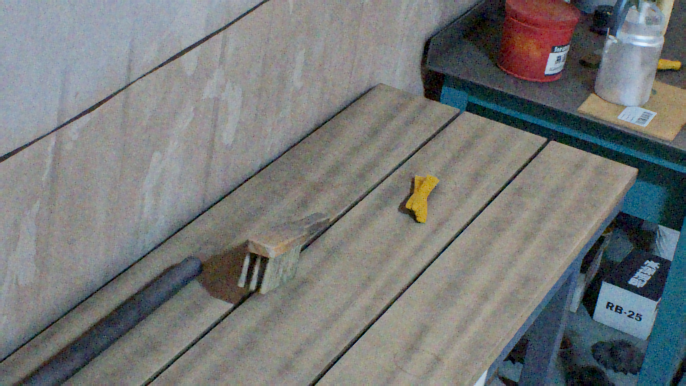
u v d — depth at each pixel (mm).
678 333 2899
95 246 1973
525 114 2879
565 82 2920
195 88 2082
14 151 1725
